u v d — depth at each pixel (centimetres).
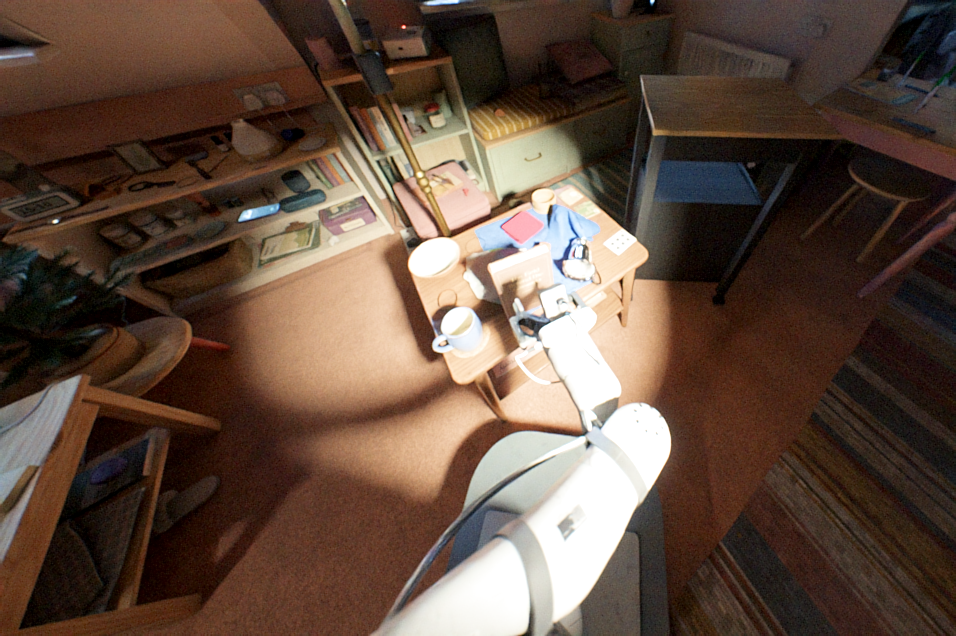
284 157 125.0
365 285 146.7
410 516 90.2
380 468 98.0
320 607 78.2
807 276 151.2
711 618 77.0
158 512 85.5
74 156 109.5
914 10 230.9
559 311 48.9
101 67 95.7
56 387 74.9
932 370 119.5
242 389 114.2
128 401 84.5
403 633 16.8
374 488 94.6
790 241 167.6
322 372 118.6
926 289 145.7
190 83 115.8
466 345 69.9
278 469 97.7
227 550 85.2
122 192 108.8
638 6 202.1
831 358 123.0
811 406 110.9
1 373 97.5
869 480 96.0
